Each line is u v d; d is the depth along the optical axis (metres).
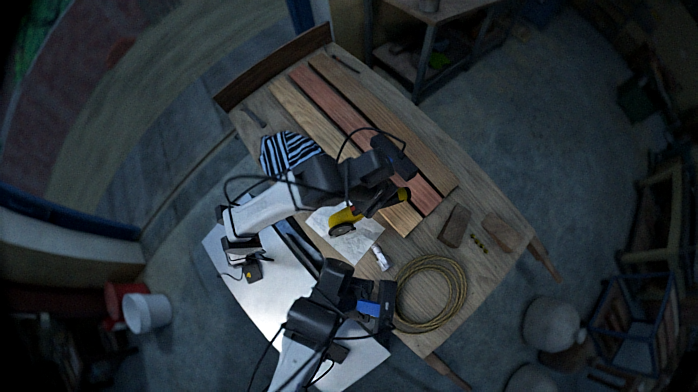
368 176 0.377
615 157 1.523
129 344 0.916
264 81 0.952
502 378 1.014
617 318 0.905
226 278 0.689
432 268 0.722
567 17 2.424
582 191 1.410
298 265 0.714
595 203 1.376
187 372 0.955
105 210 1.323
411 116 0.902
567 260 1.250
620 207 1.358
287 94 0.893
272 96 0.941
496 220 0.760
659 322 0.353
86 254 0.583
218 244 0.726
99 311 0.617
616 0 1.610
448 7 0.886
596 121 1.648
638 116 1.541
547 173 1.453
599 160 1.503
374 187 0.474
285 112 0.912
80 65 1.398
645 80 1.114
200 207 1.368
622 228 1.295
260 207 0.342
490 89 1.672
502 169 1.458
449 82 1.676
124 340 0.916
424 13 0.855
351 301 0.416
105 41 1.751
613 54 2.267
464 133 1.536
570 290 1.178
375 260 0.740
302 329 0.274
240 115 0.914
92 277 0.646
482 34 1.306
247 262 0.675
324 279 0.345
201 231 1.316
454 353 1.104
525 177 1.442
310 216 0.783
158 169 1.461
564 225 1.330
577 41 2.149
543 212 1.364
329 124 0.845
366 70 0.979
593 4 2.108
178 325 1.084
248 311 0.657
